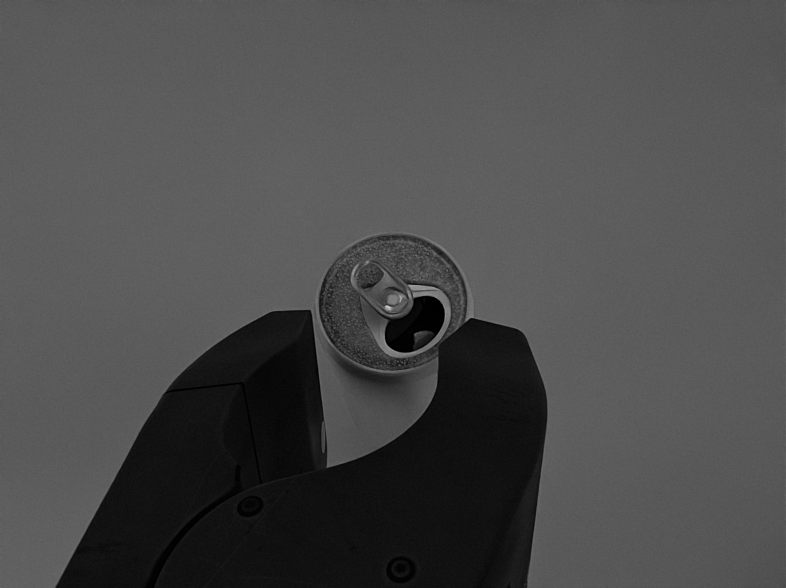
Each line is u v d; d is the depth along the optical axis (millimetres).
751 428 330
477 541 97
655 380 343
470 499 104
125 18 474
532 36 455
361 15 469
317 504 104
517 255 378
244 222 393
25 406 346
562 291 367
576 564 304
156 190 406
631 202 392
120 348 359
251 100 436
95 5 481
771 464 322
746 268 370
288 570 93
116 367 354
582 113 424
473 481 108
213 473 111
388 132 421
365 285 214
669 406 336
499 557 99
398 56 450
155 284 376
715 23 456
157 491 108
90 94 442
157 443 119
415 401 227
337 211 395
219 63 452
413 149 414
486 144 414
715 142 410
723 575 300
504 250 380
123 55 458
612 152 409
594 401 338
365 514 102
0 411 345
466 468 111
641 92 430
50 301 373
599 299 364
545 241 382
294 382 161
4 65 457
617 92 431
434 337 225
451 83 438
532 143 414
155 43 462
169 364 354
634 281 369
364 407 245
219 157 416
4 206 403
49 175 413
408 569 92
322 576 92
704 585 299
